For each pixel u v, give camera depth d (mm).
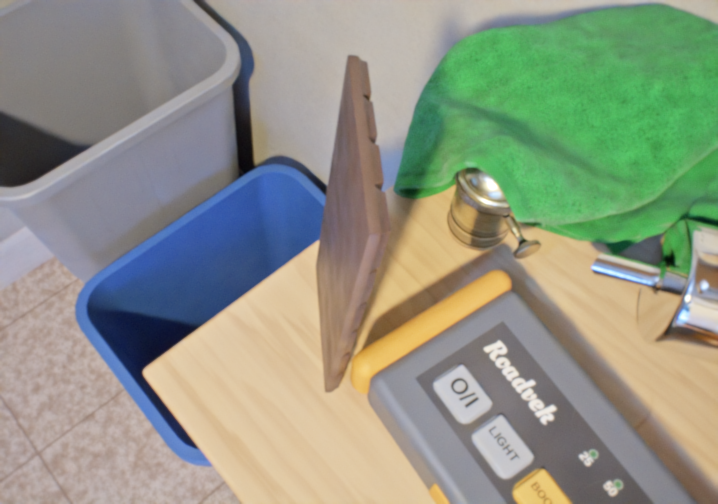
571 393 299
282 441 323
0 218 1220
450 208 363
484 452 286
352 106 220
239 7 901
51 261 1367
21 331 1294
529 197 318
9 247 1270
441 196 391
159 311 1061
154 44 1069
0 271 1296
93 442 1196
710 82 340
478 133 333
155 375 337
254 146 1196
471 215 341
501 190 314
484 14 549
